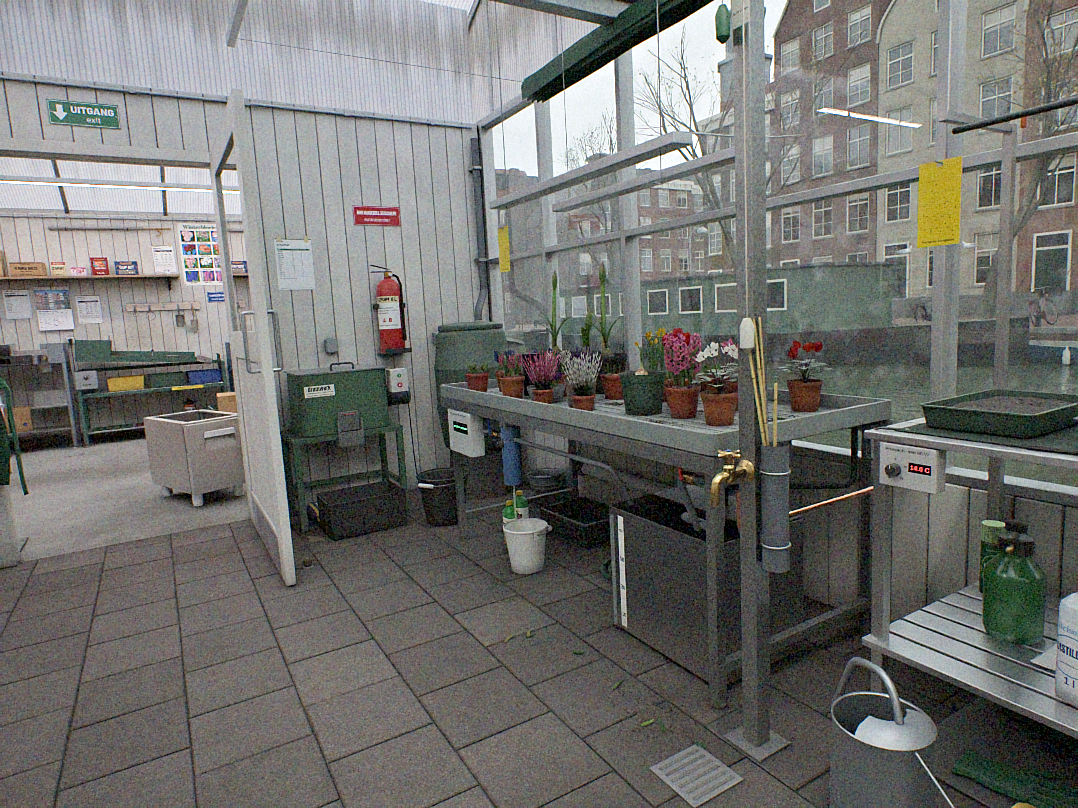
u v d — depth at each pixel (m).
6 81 3.152
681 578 2.009
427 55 4.243
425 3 4.207
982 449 1.329
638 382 2.317
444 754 1.721
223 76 3.658
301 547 3.386
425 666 2.160
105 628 2.565
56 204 6.817
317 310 3.983
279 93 3.812
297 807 1.560
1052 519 1.780
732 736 1.719
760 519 1.605
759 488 1.593
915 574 2.130
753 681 1.660
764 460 1.541
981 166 1.859
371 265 4.030
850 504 2.306
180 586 2.947
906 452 1.466
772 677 1.994
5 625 2.649
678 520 2.495
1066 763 1.562
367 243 4.104
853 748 1.324
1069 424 1.443
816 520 2.436
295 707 1.970
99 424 7.200
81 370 6.959
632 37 2.755
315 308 3.976
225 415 4.503
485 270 4.448
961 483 1.982
